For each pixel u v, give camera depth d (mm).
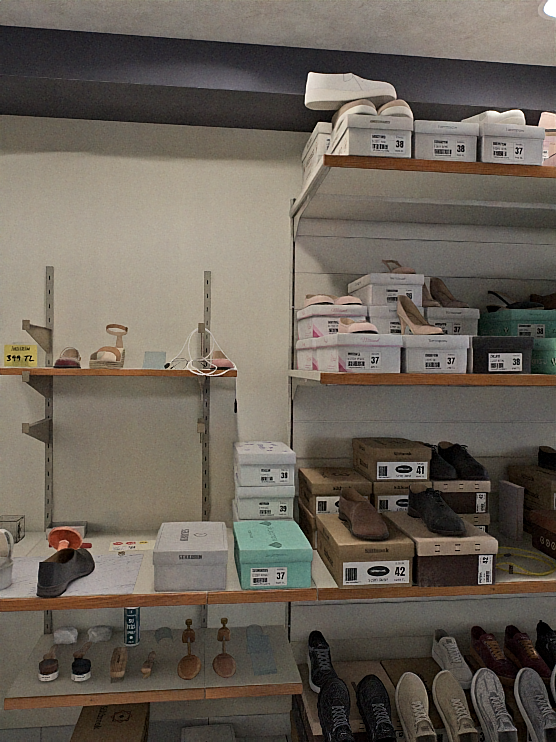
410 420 2355
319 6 1742
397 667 2163
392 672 2128
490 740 1812
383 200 1988
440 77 2027
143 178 2229
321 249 2303
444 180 1804
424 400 2360
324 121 2190
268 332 2293
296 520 2307
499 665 2088
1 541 1779
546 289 2413
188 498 2266
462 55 2009
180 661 1961
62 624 2219
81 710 2023
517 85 2059
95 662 1999
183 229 2249
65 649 2086
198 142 2251
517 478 2315
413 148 1704
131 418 2237
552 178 1773
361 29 1859
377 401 2338
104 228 2215
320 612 2324
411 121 1667
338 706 1799
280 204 2291
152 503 2251
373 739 1764
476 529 1809
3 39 1860
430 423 2364
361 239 2321
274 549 1656
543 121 1863
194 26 1854
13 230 2178
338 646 2343
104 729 1920
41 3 1743
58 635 2122
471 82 2040
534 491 2207
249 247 2279
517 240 2396
